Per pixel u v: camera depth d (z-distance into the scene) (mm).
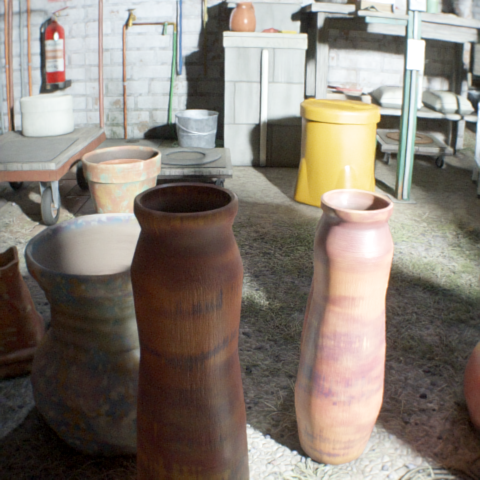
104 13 3359
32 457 949
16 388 1144
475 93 5360
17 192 2509
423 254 1875
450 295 1600
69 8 3349
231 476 672
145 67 3472
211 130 2984
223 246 596
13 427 1022
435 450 986
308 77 3352
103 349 912
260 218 2210
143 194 625
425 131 3554
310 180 2330
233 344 640
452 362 1251
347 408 894
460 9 3277
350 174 2246
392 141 3088
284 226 2130
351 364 874
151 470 665
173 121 3582
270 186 2629
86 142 2306
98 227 1096
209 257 583
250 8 2802
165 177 2418
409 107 2324
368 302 854
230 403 650
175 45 3401
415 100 2313
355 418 901
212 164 2477
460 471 919
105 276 836
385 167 3041
